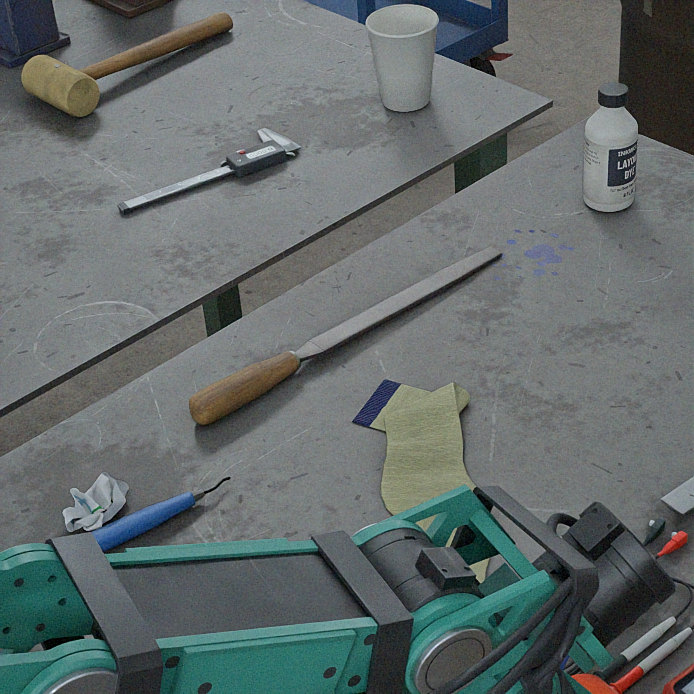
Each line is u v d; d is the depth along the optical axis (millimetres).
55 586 635
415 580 692
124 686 585
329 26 2062
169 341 2987
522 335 1471
